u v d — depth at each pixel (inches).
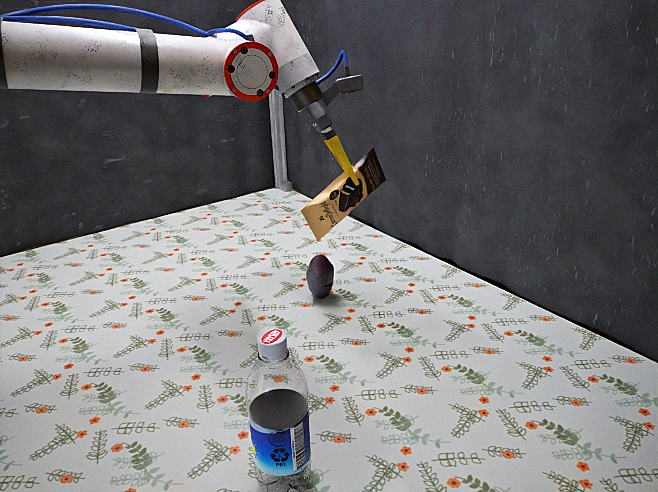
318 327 39.07
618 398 31.58
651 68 30.44
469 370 34.28
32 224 52.19
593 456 27.74
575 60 33.51
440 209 46.98
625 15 30.55
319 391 32.84
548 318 39.37
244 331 38.84
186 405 31.99
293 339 37.81
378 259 48.61
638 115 31.72
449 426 29.95
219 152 61.11
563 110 35.11
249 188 65.37
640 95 31.30
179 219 58.36
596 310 37.61
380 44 47.12
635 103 31.63
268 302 42.37
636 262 34.21
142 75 26.86
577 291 38.16
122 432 30.11
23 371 35.23
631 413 30.44
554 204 37.53
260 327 39.25
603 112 33.12
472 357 35.47
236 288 44.49
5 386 33.90
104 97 52.05
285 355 23.27
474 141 41.86
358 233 53.87
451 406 31.38
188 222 57.54
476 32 39.17
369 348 36.65
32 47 24.18
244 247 51.58
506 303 41.37
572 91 34.22
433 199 47.14
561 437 28.98
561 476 26.67
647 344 34.82
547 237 38.74
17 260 50.23
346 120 54.16
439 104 43.59
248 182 65.01
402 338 37.59
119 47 26.03
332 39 52.05
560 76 34.66
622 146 32.91
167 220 58.19
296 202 62.14
